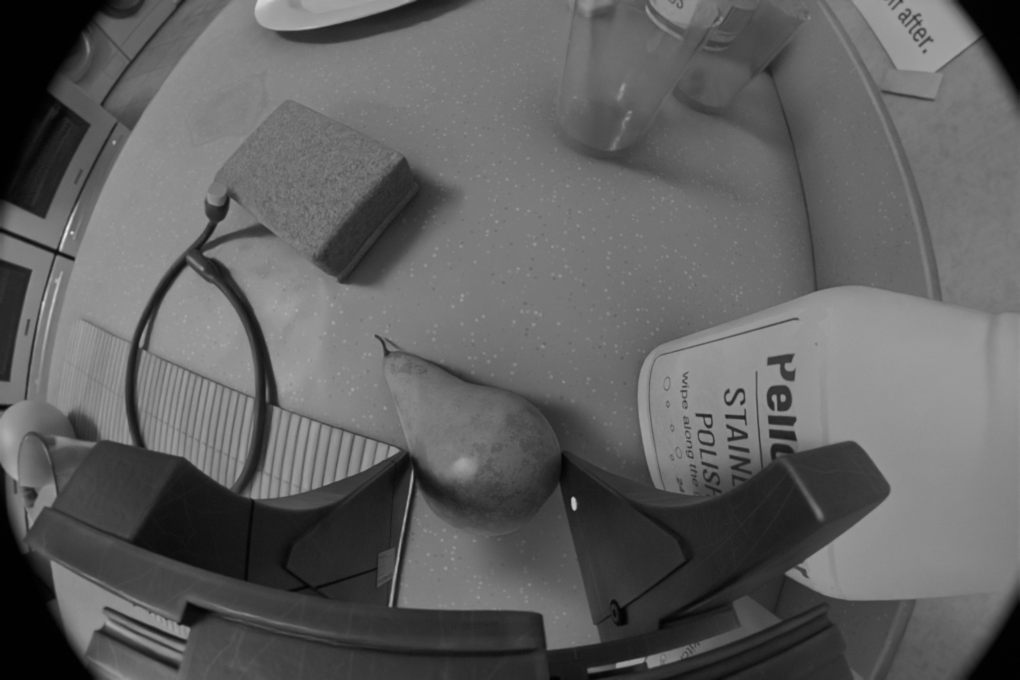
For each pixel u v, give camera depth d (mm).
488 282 178
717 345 109
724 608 59
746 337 93
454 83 195
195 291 159
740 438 91
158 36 1155
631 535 73
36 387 652
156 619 120
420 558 155
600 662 51
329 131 146
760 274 196
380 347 168
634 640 54
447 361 170
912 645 77
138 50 1094
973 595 60
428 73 195
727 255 195
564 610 157
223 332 159
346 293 170
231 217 168
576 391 174
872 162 142
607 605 83
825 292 71
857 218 160
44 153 614
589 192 191
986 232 83
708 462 110
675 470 136
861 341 55
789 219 207
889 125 127
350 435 157
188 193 166
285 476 150
